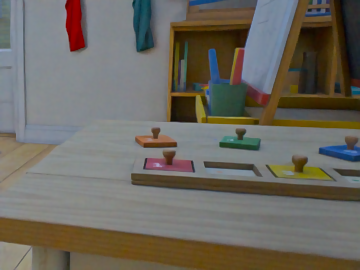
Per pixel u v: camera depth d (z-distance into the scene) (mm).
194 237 349
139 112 2827
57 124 3027
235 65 952
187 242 348
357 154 557
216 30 2464
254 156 593
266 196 436
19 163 2548
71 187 476
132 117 2847
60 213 402
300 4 837
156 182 474
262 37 1085
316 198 428
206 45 2600
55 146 2974
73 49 2887
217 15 2314
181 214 394
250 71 1140
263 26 1110
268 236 346
